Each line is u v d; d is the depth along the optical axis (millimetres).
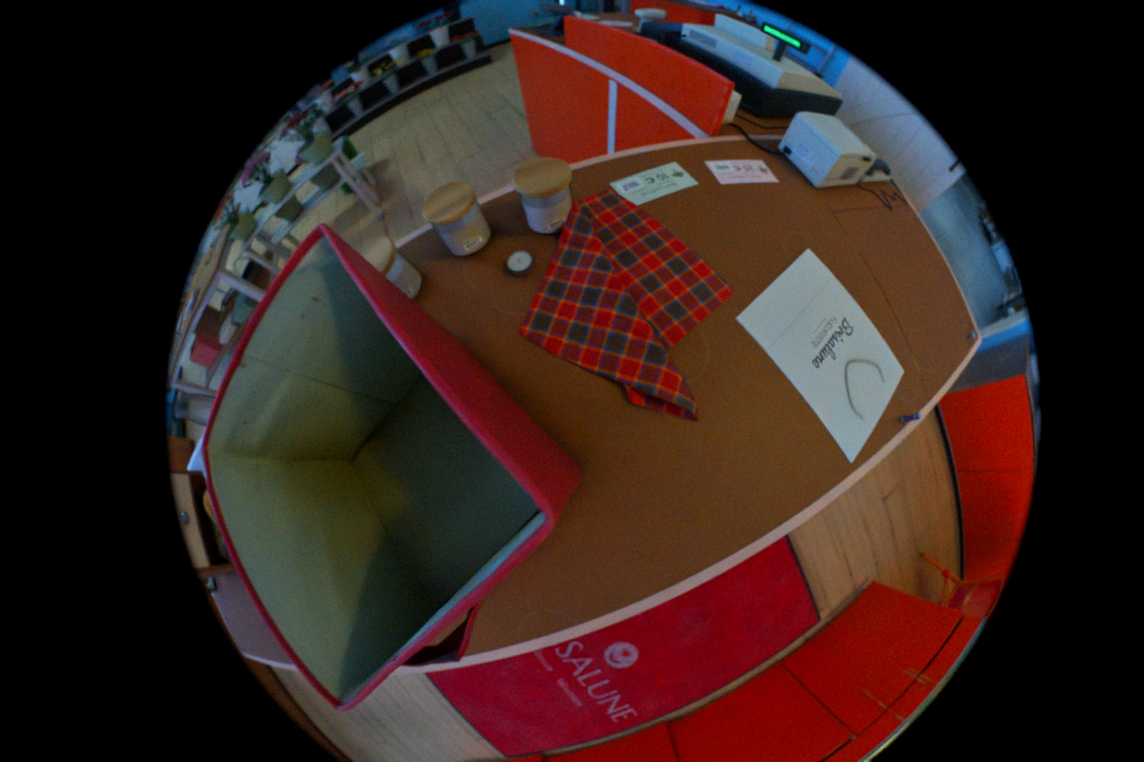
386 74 1280
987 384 825
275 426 224
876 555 1236
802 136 410
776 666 1128
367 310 256
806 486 406
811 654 1055
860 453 412
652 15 430
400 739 1043
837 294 444
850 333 434
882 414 420
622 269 440
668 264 443
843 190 485
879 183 501
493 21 1410
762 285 444
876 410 419
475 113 1602
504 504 346
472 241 415
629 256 444
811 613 1200
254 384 173
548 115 1052
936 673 372
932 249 480
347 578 239
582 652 1186
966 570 1079
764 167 482
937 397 426
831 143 363
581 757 1006
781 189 475
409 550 348
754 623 1201
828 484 406
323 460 337
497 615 382
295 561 190
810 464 410
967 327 453
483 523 348
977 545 983
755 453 412
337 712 1029
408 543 351
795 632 1188
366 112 1516
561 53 610
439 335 266
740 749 732
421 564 342
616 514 402
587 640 1195
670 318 427
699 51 439
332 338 237
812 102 447
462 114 1606
